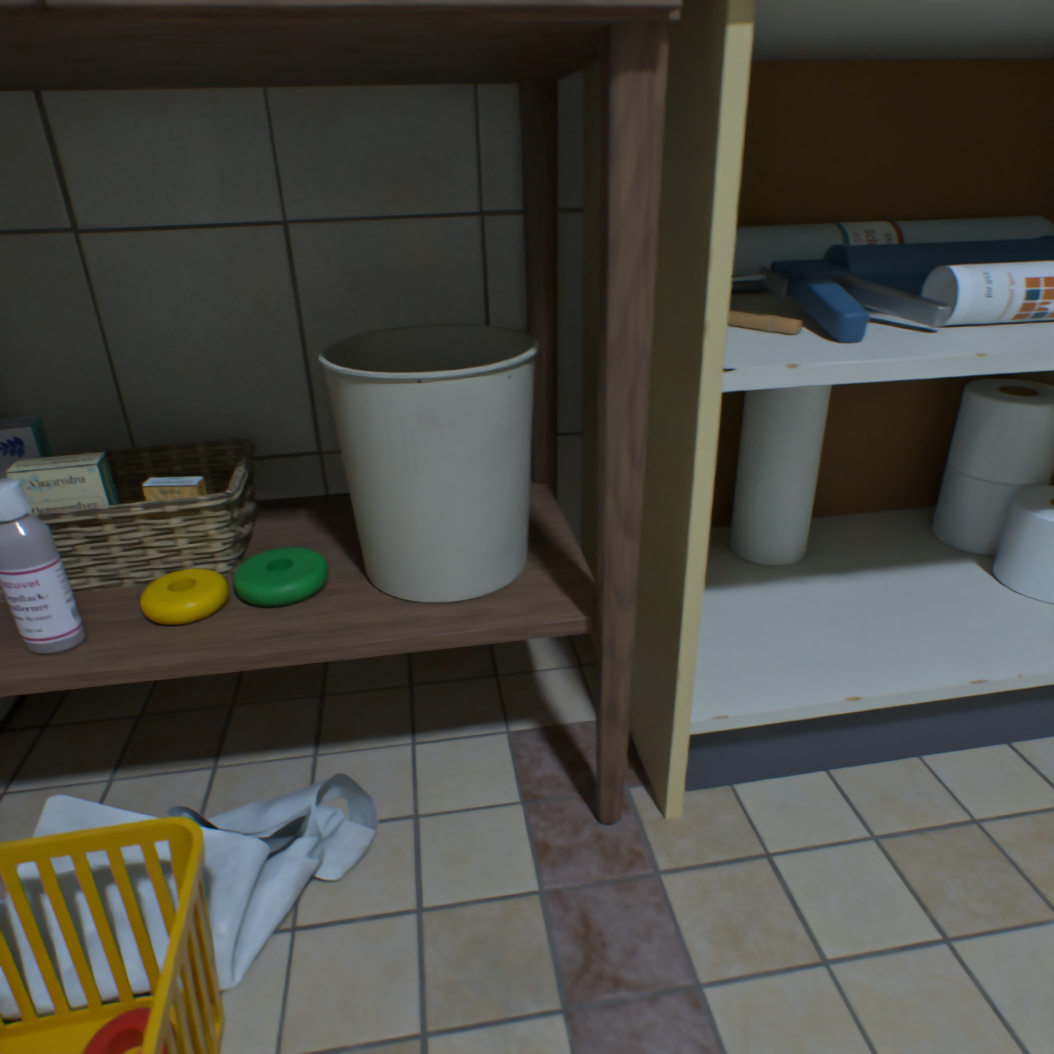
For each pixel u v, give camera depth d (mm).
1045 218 831
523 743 810
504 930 612
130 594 684
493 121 757
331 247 786
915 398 964
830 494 1008
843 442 976
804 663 730
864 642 758
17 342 779
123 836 499
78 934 571
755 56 736
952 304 633
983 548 907
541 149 729
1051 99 825
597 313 788
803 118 794
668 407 594
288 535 784
